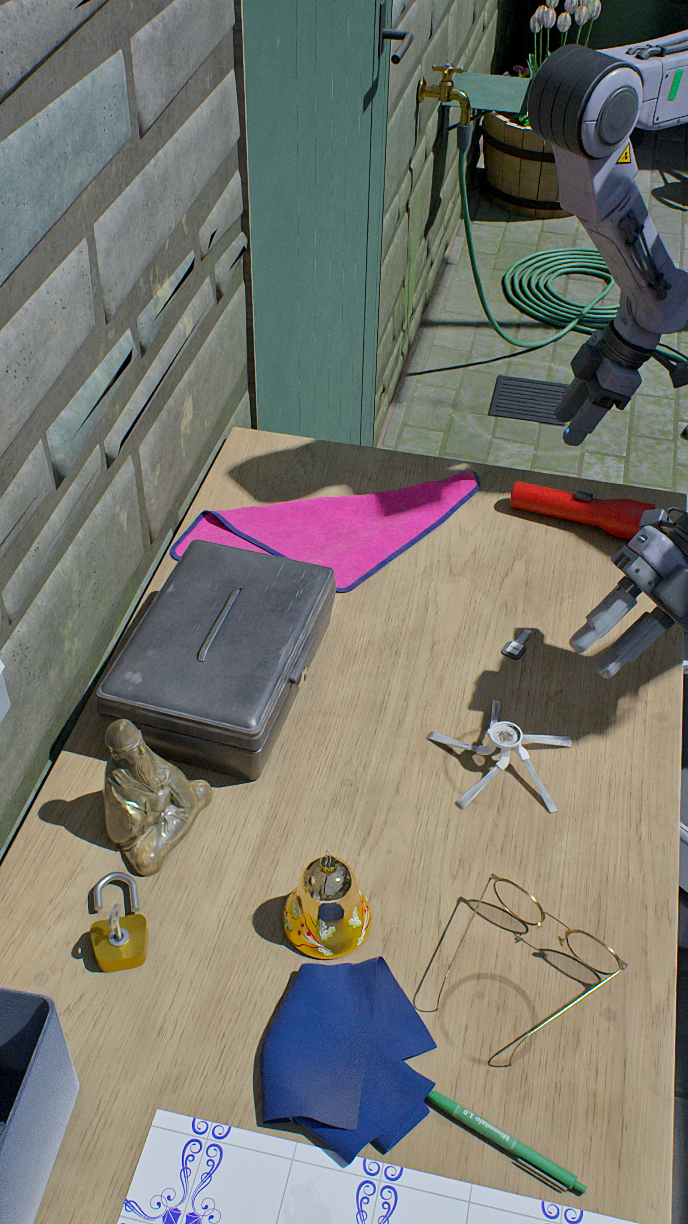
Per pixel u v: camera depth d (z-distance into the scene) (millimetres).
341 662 1249
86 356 1088
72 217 1009
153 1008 955
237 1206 844
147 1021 947
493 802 1117
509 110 2982
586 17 3622
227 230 1439
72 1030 940
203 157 1301
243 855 1066
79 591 1145
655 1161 875
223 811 1102
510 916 1026
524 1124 893
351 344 2364
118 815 1044
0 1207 756
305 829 1089
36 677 1077
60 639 1118
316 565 1241
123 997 962
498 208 4008
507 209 3991
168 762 1073
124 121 1072
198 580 1216
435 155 3104
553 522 1433
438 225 3396
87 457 1131
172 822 1066
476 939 1009
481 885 1049
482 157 4326
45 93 923
